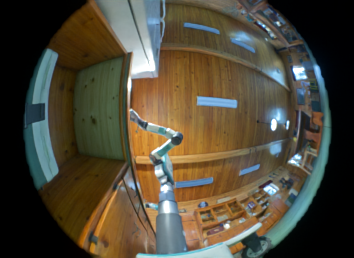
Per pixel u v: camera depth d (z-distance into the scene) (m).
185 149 2.741
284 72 2.822
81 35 0.156
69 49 0.184
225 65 2.478
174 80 2.417
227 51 2.399
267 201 1.954
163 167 0.972
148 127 0.911
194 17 2.036
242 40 2.346
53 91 0.269
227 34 2.268
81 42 0.209
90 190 0.304
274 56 2.592
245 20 1.829
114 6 0.114
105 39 0.304
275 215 0.936
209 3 1.509
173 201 0.571
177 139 0.866
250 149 2.841
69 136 0.525
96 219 0.170
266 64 2.614
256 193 2.507
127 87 0.625
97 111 0.619
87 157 0.622
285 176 2.738
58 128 0.381
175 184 2.814
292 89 2.798
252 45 2.411
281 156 3.668
